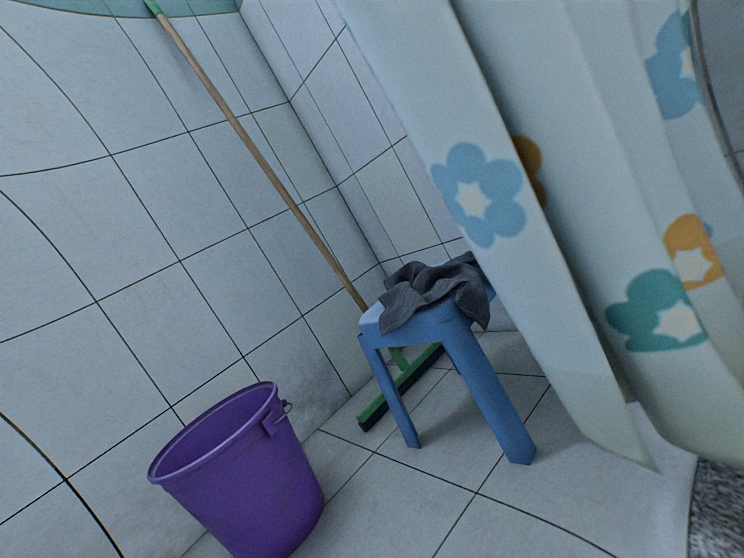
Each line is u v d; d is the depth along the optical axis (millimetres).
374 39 357
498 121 332
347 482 829
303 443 1085
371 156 1108
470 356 617
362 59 963
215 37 1139
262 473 687
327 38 1006
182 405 944
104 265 901
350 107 1071
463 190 380
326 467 920
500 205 363
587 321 367
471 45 334
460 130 351
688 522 475
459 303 625
